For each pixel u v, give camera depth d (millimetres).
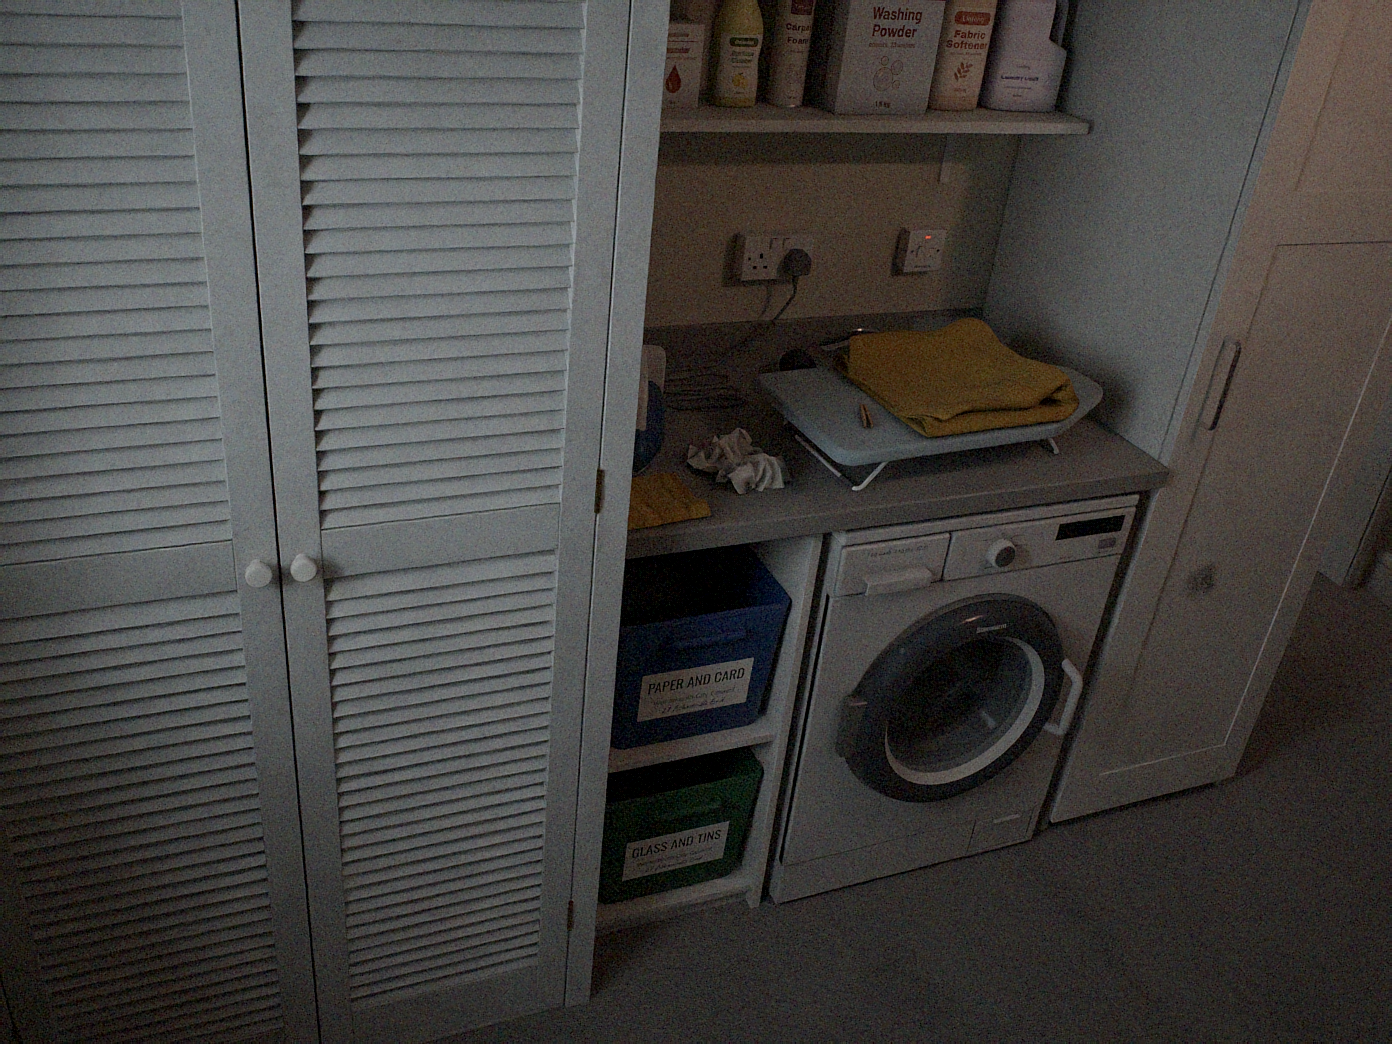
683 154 2232
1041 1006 2271
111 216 1279
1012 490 2072
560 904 2036
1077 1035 2222
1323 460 2383
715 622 2034
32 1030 1750
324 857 1796
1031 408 2067
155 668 1551
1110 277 2287
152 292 1330
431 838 1865
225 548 1499
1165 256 2155
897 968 2317
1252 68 1939
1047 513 2143
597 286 1514
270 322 1384
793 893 2407
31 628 1464
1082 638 2353
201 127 1258
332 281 1401
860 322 2544
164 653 1542
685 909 2375
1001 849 2615
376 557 1585
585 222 1467
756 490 1981
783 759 2231
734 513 1911
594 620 1767
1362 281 2176
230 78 1246
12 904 1633
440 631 1684
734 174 2290
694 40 1986
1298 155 1966
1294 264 2090
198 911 1768
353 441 1499
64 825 1607
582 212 1460
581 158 1427
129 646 1529
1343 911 2549
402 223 1388
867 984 2279
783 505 1947
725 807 2273
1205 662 2565
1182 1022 2268
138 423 1385
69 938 1705
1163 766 2689
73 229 1264
